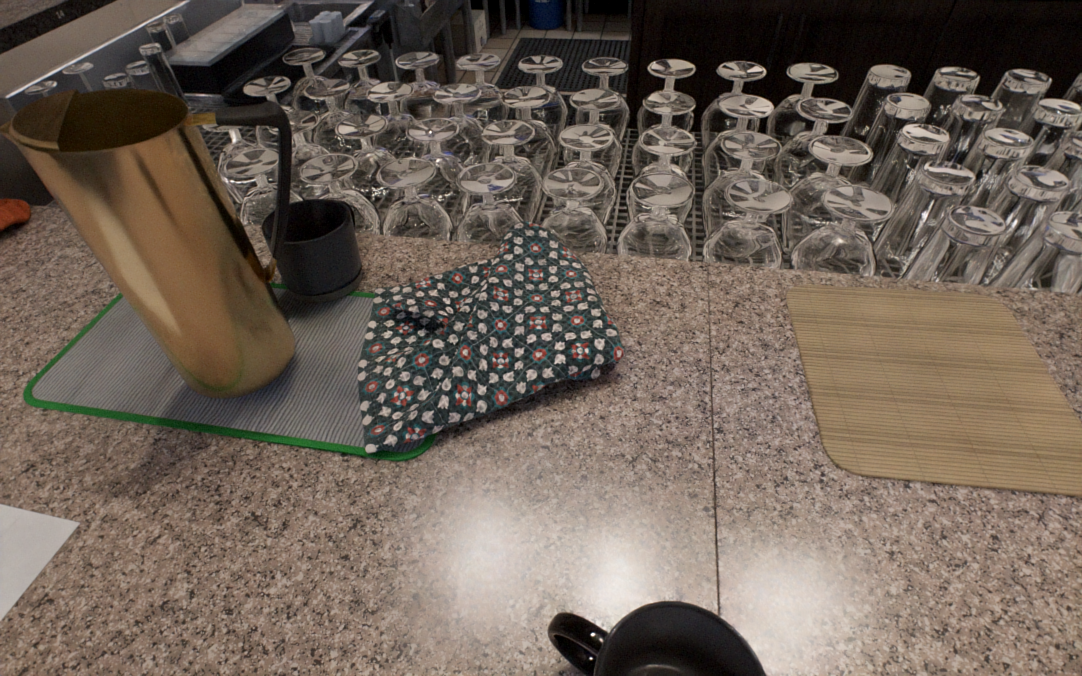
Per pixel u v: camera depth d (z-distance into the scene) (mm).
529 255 623
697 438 494
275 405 534
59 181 372
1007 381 520
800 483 461
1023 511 437
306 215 644
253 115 419
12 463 504
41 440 520
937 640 378
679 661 367
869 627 385
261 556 436
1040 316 578
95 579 429
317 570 427
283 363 545
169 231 411
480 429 510
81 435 522
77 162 361
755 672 304
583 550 430
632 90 2130
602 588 410
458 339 546
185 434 519
